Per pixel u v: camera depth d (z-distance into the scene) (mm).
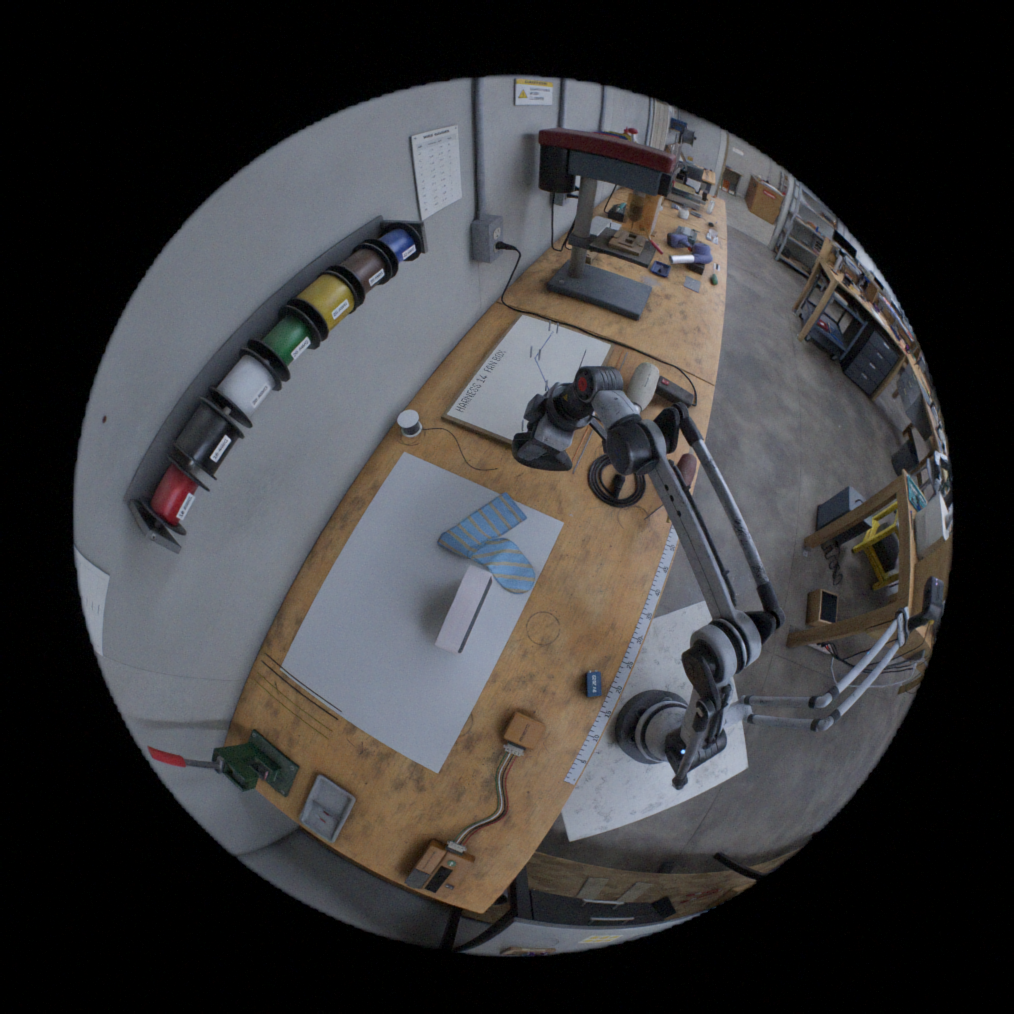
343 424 651
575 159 606
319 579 683
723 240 1318
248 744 512
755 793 1172
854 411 2100
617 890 893
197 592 424
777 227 2783
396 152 351
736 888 702
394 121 279
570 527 732
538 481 767
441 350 864
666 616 745
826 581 1582
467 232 675
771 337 2321
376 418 747
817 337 2278
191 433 283
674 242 1155
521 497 754
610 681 623
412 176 425
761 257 3011
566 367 871
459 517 735
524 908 508
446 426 816
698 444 369
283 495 568
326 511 714
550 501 751
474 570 625
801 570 1610
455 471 774
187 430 283
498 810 528
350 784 533
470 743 579
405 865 464
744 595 1568
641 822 1177
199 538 406
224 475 421
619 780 614
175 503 281
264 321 364
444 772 556
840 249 1328
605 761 632
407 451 791
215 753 400
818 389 2139
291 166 219
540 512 741
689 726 411
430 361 842
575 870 960
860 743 1145
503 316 961
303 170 244
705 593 380
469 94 308
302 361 477
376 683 613
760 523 1708
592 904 569
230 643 529
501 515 735
